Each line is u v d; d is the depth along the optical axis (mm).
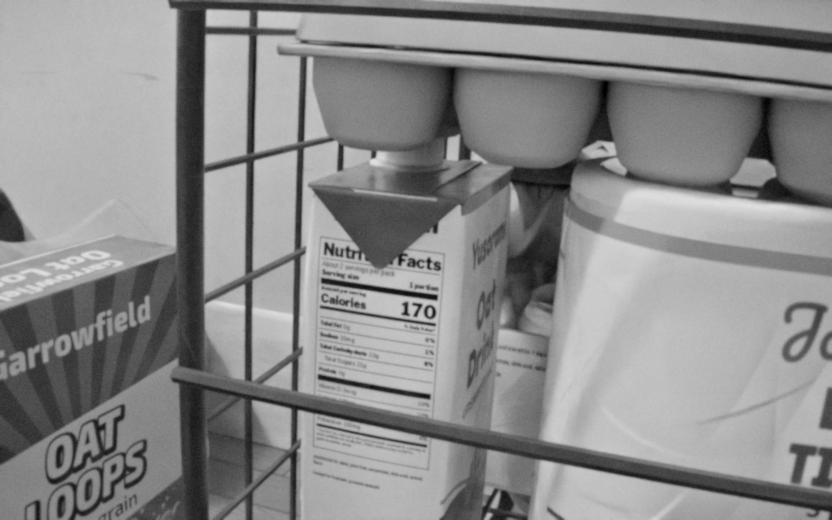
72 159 880
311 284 306
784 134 244
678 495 261
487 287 333
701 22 213
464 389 317
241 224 831
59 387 418
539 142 264
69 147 878
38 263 450
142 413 482
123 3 817
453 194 292
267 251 828
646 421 261
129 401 470
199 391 306
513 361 417
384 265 295
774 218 236
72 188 889
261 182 813
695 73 328
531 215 425
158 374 491
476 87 264
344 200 293
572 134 266
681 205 245
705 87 235
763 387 245
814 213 237
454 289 291
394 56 262
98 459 452
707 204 241
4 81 888
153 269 473
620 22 219
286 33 333
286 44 274
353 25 265
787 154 246
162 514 514
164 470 509
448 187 304
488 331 347
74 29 843
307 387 317
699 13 234
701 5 233
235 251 840
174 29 805
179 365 304
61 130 877
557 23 225
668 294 250
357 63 271
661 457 261
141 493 491
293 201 807
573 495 287
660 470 245
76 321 422
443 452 308
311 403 278
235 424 879
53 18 848
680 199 245
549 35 247
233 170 820
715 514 259
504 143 266
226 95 803
